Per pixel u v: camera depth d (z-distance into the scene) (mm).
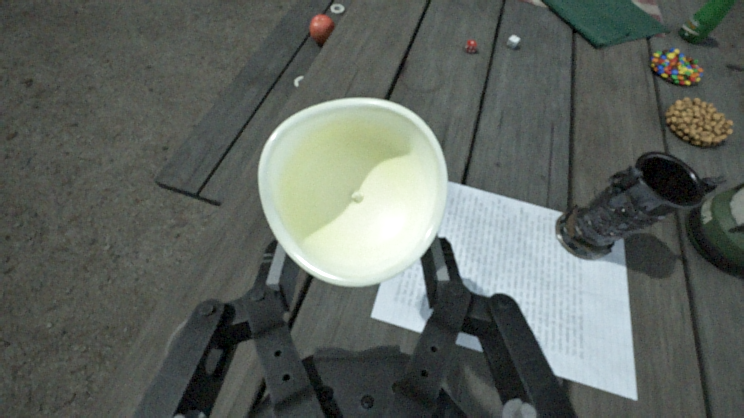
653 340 363
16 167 1263
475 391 328
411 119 124
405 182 153
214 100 1495
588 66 591
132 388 311
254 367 326
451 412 97
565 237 404
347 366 107
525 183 456
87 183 1249
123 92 1484
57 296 1046
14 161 1276
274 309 123
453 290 129
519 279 387
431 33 609
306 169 150
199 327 117
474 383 331
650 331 368
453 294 128
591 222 369
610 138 508
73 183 1245
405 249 138
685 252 423
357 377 105
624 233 346
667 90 573
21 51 1572
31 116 1387
